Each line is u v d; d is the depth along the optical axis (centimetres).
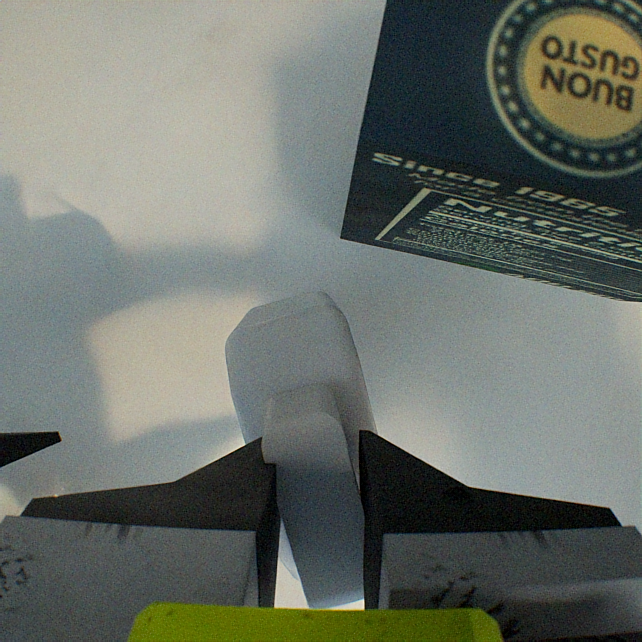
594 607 7.3
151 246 27.6
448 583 7.3
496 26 8.3
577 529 8.2
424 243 21.3
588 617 7.3
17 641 6.1
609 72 8.2
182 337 27.8
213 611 5.3
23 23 27.1
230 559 7.7
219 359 27.8
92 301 27.8
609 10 8.2
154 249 27.6
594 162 8.3
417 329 27.5
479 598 7.2
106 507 9.0
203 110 27.2
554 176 8.4
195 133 27.3
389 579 7.4
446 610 5.3
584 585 7.2
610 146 8.3
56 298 27.8
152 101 27.2
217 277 27.6
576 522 8.7
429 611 5.3
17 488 28.4
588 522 8.7
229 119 27.2
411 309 27.5
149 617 5.4
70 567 7.4
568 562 7.5
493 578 7.3
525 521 8.8
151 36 27.1
